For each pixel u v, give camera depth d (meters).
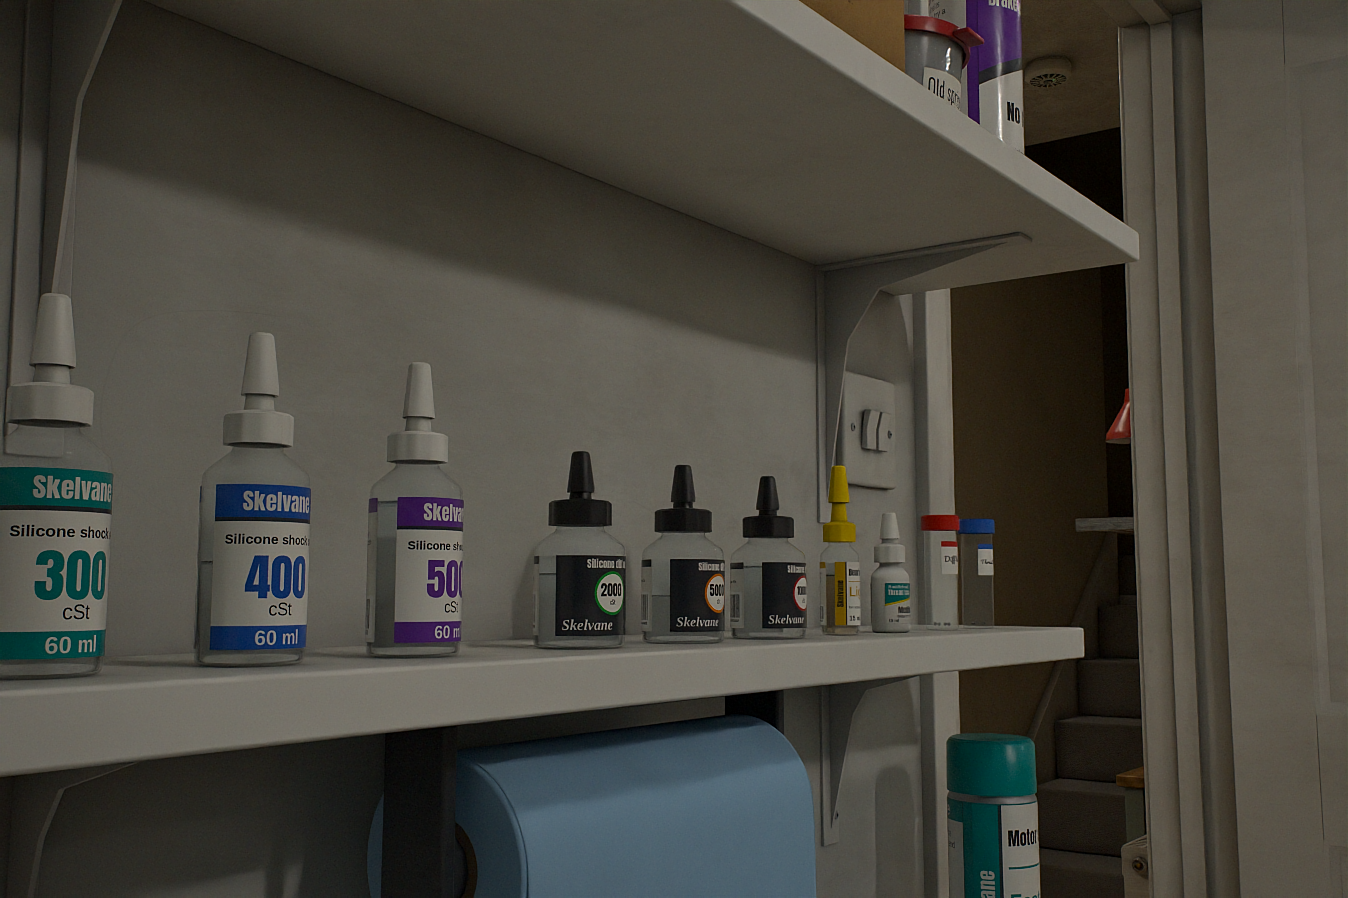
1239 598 1.845
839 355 0.999
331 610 0.621
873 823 1.025
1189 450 1.947
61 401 0.404
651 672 0.569
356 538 0.635
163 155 0.566
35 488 0.393
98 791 0.525
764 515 0.734
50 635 0.391
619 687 0.551
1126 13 2.010
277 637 0.453
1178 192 1.989
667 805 0.613
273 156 0.611
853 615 0.790
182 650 0.558
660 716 0.818
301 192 0.622
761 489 0.740
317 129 0.632
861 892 1.003
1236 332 1.878
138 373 0.550
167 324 0.562
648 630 0.659
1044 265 1.007
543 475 0.745
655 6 0.564
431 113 0.689
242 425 0.462
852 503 1.031
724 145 0.737
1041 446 4.587
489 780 0.546
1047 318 4.709
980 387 4.200
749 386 0.923
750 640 0.704
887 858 1.039
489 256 0.721
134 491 0.545
